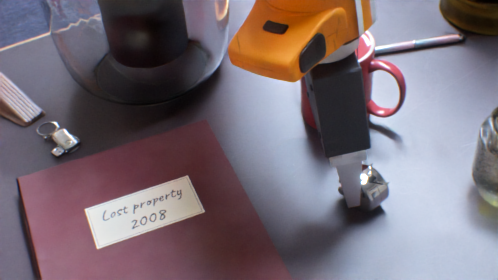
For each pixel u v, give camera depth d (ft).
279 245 2.382
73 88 3.021
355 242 2.371
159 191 2.498
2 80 2.956
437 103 2.814
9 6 8.888
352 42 2.001
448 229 2.384
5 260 2.411
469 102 2.807
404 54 3.039
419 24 3.179
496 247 2.321
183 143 2.658
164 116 2.862
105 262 2.301
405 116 2.774
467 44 3.059
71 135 2.787
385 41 3.110
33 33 8.452
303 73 1.840
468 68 2.949
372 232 2.395
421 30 3.148
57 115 2.908
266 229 2.432
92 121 2.869
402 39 3.112
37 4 8.879
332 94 2.002
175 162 2.593
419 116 2.770
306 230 2.418
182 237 2.352
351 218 2.442
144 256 2.308
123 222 2.411
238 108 2.868
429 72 2.947
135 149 2.652
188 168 2.568
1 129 2.870
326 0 1.823
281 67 1.800
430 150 2.640
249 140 2.737
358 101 2.027
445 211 2.437
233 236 2.341
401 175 2.564
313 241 2.384
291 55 1.794
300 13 1.852
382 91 2.884
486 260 2.289
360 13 1.886
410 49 3.060
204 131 2.696
